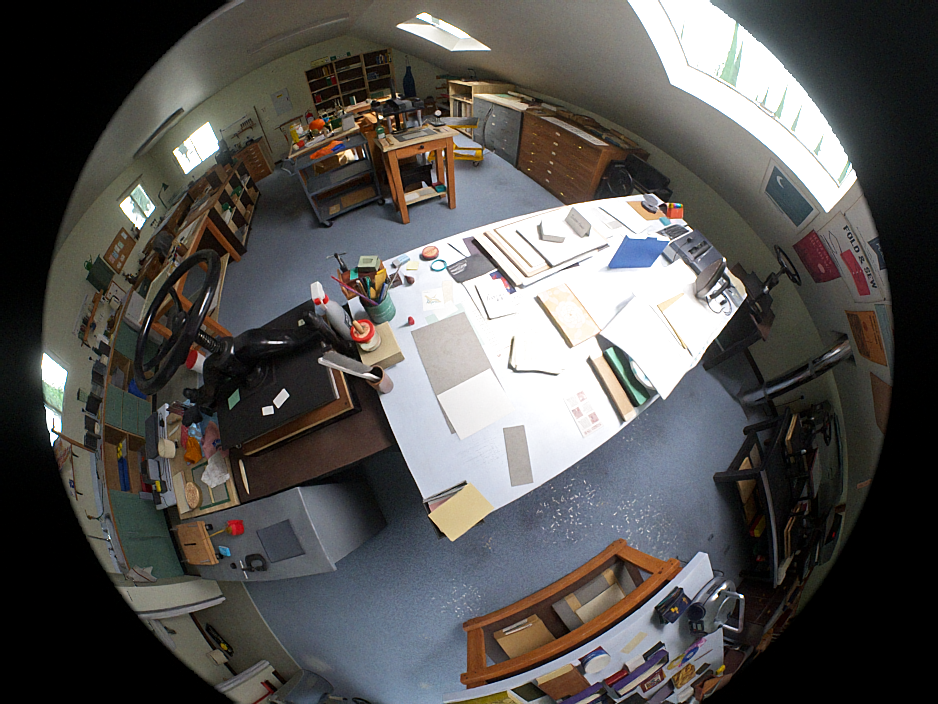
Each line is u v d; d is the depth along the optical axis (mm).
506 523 1306
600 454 1464
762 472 778
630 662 293
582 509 1318
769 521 631
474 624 901
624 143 1767
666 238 890
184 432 690
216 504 634
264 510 667
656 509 1260
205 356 1766
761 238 1120
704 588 395
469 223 2357
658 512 1248
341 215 2509
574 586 989
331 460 758
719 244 1642
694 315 833
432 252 1052
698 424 1494
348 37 1892
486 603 1063
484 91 2594
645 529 1207
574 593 952
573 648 489
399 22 1226
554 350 861
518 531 1281
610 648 374
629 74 822
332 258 2200
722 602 269
